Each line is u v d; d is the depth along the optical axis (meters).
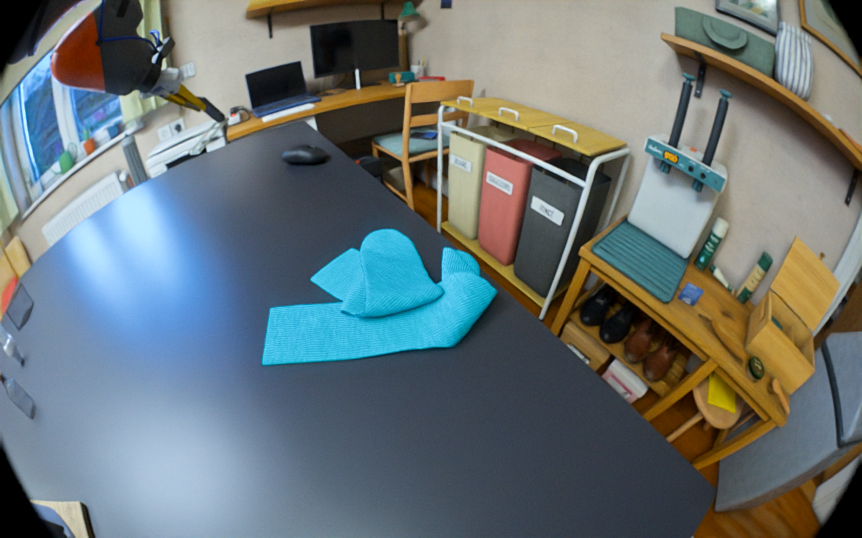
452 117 1.314
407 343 0.250
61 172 0.613
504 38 1.085
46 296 0.234
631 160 0.896
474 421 0.201
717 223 0.629
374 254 0.337
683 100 0.510
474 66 1.315
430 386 0.225
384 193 0.464
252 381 0.216
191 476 0.136
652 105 0.728
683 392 0.615
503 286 1.327
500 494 0.157
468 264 0.325
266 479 0.153
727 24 0.279
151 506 0.097
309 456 0.174
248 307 0.281
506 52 1.120
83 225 0.474
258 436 0.179
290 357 0.236
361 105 1.682
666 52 0.581
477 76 1.335
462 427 0.198
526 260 1.146
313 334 0.254
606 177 0.958
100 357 0.191
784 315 0.424
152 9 0.535
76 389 0.141
